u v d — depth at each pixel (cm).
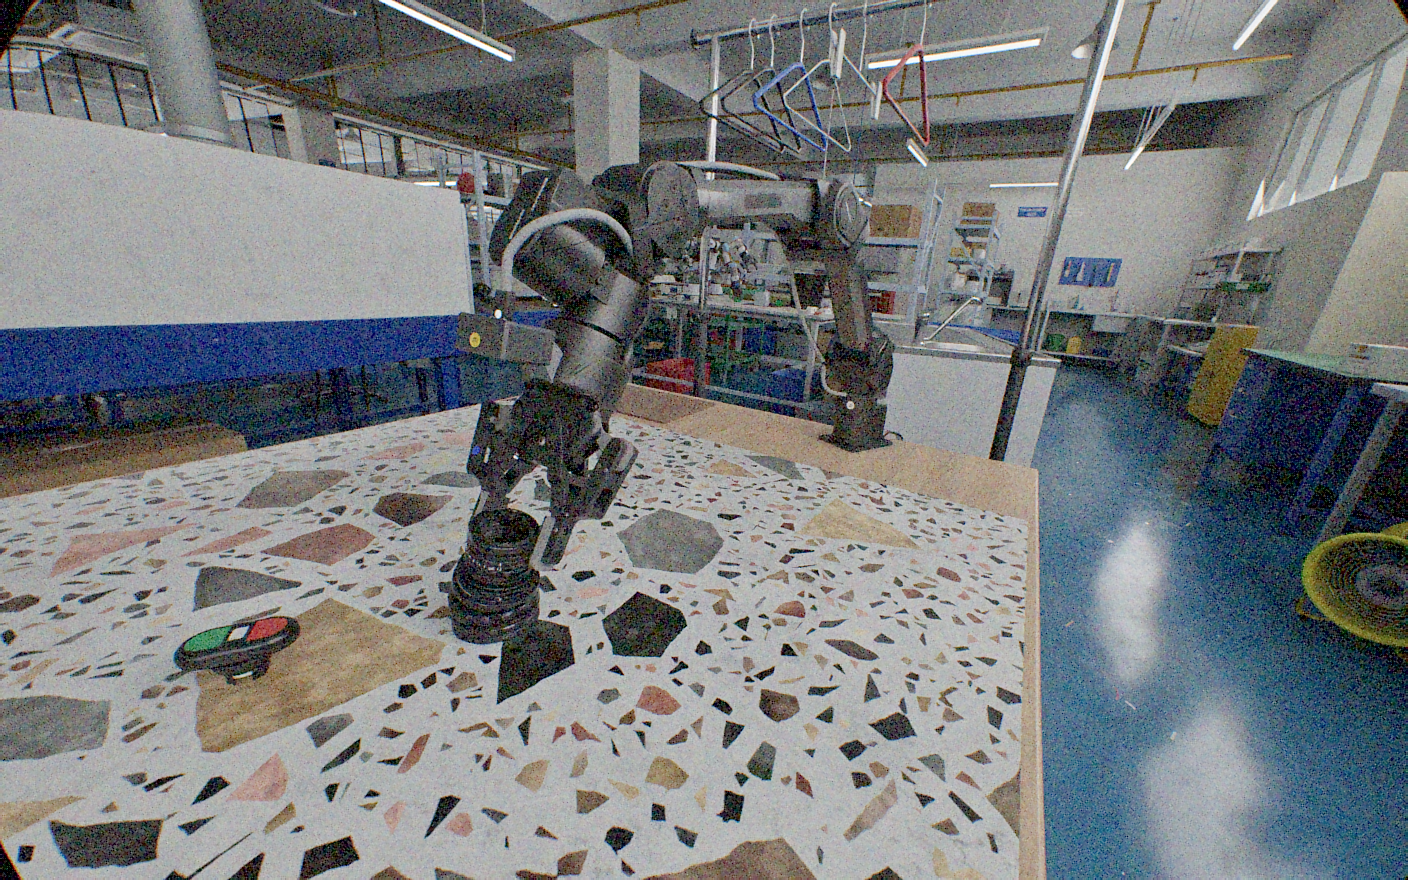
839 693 34.0
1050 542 236.2
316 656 34.2
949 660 37.6
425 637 36.4
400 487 58.9
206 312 148.9
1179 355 736.5
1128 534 249.6
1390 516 236.7
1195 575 216.7
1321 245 359.9
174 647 34.4
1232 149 718.8
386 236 183.5
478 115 1211.6
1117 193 787.4
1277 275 529.7
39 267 124.1
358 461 65.2
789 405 382.0
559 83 949.3
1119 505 283.6
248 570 42.6
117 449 169.4
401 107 1148.1
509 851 23.8
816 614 41.8
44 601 38.0
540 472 65.7
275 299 161.0
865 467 75.4
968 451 202.7
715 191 43.5
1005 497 68.0
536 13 556.3
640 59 655.3
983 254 656.3
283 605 38.8
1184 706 146.7
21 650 33.6
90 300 131.5
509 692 32.3
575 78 660.2
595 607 40.9
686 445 79.2
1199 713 144.7
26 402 277.9
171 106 156.6
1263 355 316.2
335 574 42.7
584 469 38.7
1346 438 302.4
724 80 854.5
